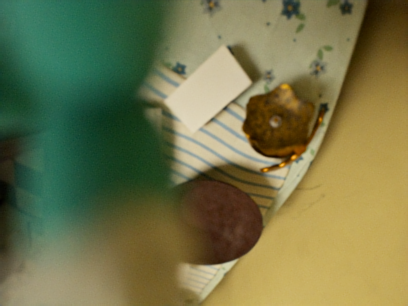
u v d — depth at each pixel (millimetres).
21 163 1238
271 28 183
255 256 416
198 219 291
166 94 212
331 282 220
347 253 218
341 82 205
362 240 207
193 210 283
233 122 225
